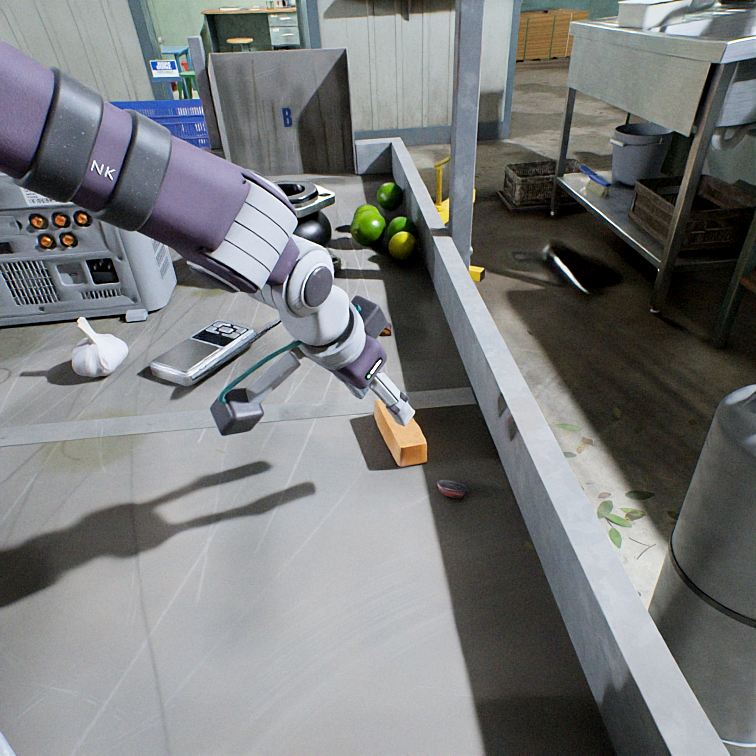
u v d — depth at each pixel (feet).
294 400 2.139
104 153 0.743
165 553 1.589
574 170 11.197
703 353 6.490
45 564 1.582
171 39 25.439
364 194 4.171
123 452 1.941
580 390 6.015
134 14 13.019
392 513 1.666
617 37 7.503
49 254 2.529
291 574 1.512
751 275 6.102
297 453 1.896
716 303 7.409
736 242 7.070
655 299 7.116
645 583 4.130
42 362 2.433
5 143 0.684
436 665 1.303
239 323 2.650
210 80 4.097
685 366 6.297
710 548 2.696
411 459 1.799
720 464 2.534
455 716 1.216
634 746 1.075
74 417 2.112
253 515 1.684
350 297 2.828
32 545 1.638
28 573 1.563
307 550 1.572
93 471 1.872
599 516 4.627
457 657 1.316
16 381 2.322
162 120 8.649
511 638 1.348
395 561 1.531
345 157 4.622
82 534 1.660
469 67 2.414
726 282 7.868
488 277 8.362
